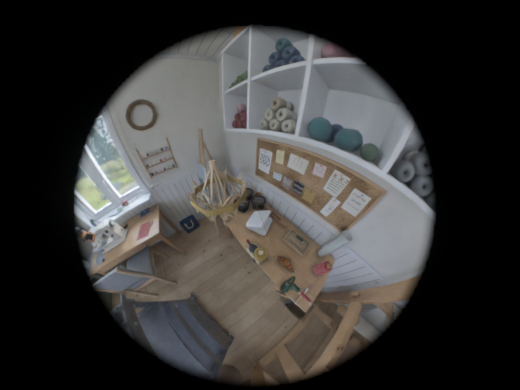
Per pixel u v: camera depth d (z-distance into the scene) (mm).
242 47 198
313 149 482
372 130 203
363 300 338
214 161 496
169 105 562
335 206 515
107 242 446
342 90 194
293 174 672
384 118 139
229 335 570
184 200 1381
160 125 631
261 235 809
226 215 866
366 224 386
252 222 784
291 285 412
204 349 263
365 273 435
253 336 618
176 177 1107
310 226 765
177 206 1341
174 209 1326
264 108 442
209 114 898
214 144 1208
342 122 284
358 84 115
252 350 491
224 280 1099
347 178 395
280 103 313
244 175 1225
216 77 614
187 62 341
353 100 192
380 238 324
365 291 382
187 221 1417
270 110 365
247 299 946
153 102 439
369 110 168
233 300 924
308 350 431
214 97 783
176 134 808
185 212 1507
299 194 706
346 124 275
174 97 538
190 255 1287
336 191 475
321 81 182
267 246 739
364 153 192
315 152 482
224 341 448
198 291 943
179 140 874
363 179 326
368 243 395
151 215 898
